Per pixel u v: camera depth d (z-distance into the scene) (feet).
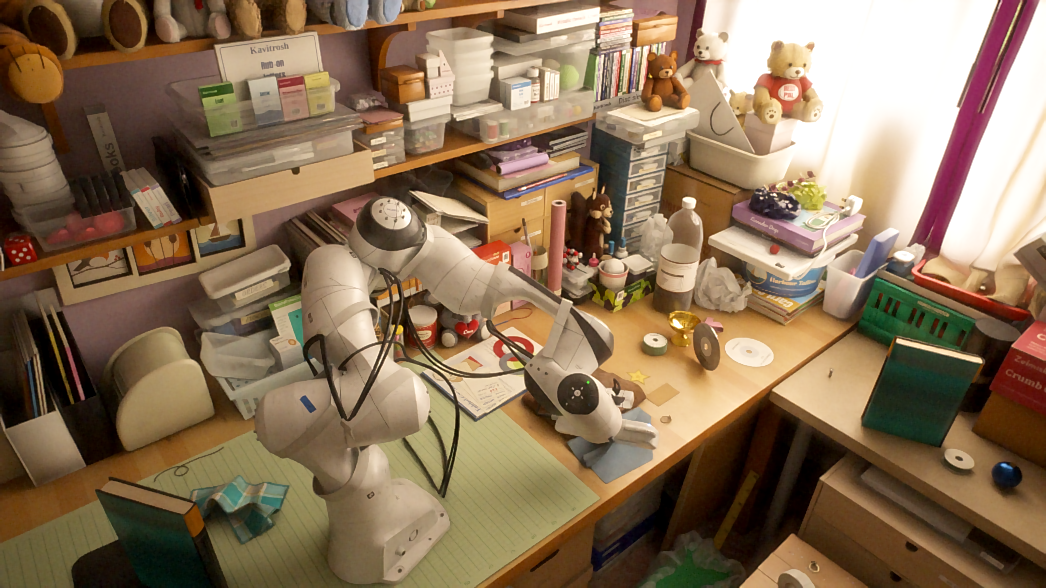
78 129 4.183
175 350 4.611
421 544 3.901
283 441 3.105
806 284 5.871
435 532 3.973
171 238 4.802
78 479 4.324
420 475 4.378
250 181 4.124
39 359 4.214
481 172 5.647
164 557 3.413
